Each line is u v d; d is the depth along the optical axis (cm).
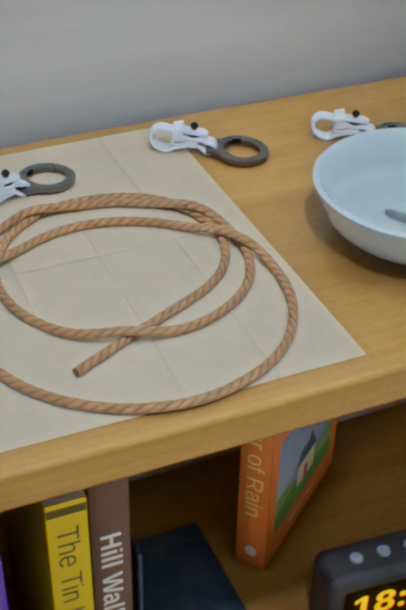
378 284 57.1
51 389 50.3
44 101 70.4
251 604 78.6
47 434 47.9
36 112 70.6
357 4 75.3
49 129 71.6
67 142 69.6
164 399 49.8
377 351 52.6
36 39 67.9
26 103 70.0
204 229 60.1
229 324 54.3
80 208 62.5
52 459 46.7
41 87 69.8
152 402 48.8
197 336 53.5
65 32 68.4
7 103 69.5
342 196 61.5
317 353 52.4
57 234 60.4
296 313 54.3
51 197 64.1
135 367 51.6
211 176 66.1
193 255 59.2
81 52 69.5
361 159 63.0
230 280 57.3
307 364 51.8
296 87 77.1
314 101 74.4
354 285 57.0
